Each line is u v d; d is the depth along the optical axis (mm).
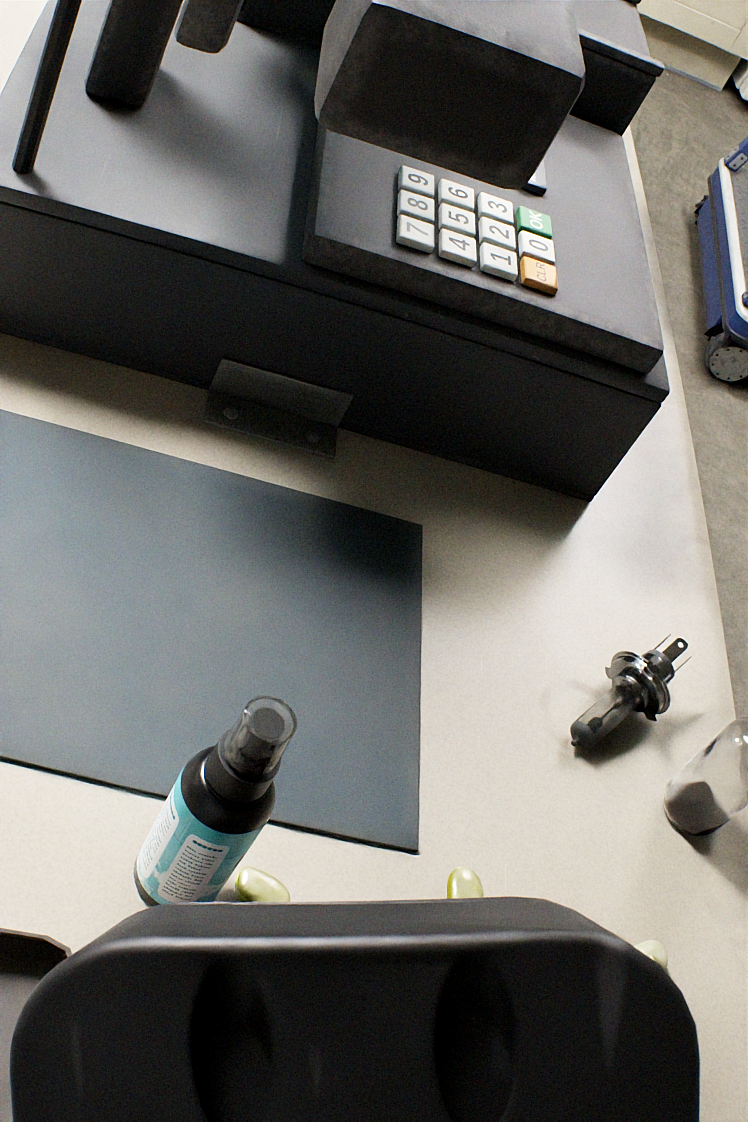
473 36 412
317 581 744
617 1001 88
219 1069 88
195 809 532
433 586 777
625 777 745
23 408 743
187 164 757
